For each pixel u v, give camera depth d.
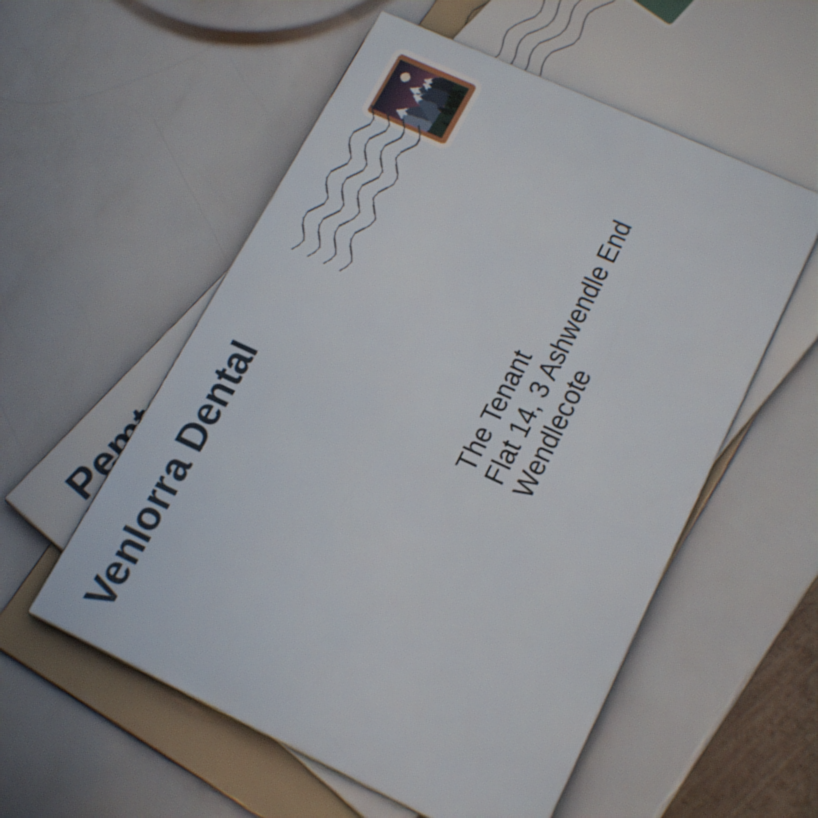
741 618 0.345
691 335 0.361
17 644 0.344
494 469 0.351
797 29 0.389
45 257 0.377
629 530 0.345
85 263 0.376
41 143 0.387
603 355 0.359
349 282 0.367
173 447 0.354
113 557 0.346
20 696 0.342
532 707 0.333
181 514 0.349
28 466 0.359
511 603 0.341
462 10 0.395
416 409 0.356
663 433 0.353
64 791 0.335
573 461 0.351
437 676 0.336
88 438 0.357
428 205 0.373
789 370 0.360
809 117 0.381
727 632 0.344
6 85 0.393
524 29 0.391
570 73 0.386
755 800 0.869
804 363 0.364
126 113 0.390
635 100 0.384
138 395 0.360
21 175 0.384
